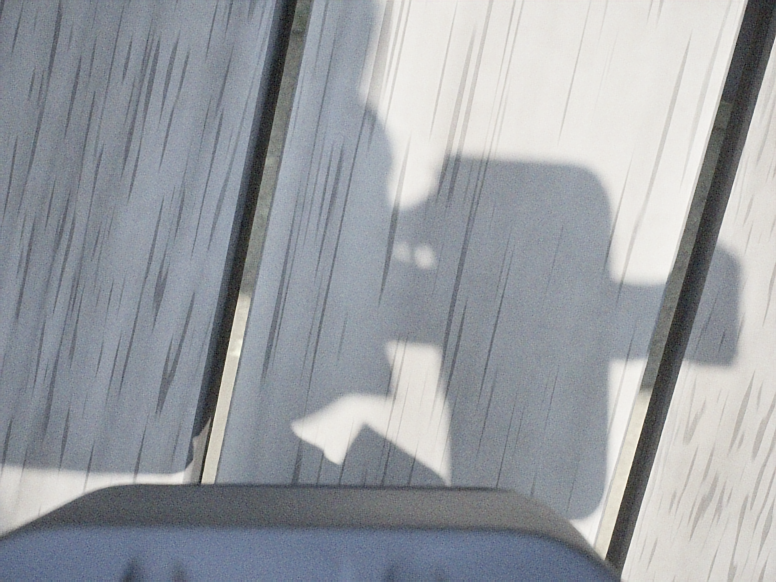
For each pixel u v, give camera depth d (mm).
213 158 265
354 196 263
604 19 251
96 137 266
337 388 272
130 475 282
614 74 253
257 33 259
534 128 257
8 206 271
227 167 265
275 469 277
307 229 265
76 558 91
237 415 276
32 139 268
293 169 263
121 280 273
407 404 271
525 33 253
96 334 276
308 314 269
